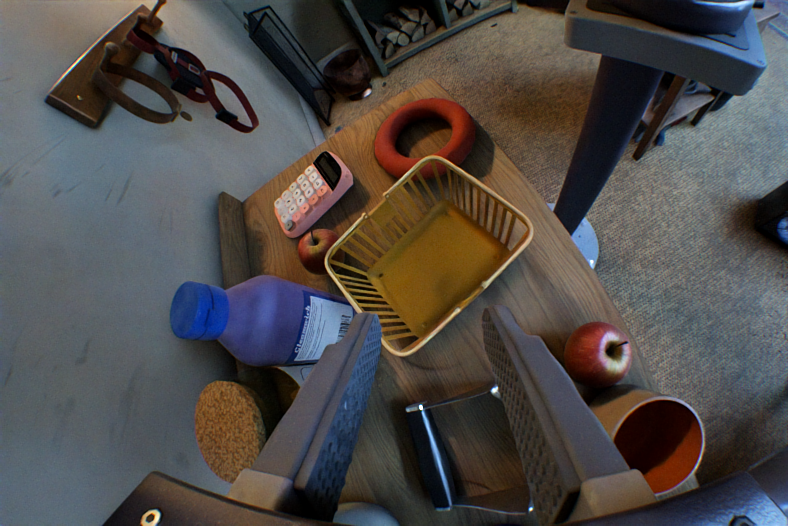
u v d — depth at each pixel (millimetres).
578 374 193
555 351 245
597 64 1088
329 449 61
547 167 1072
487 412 254
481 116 1273
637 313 790
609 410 170
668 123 719
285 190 468
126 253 277
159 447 206
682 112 700
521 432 67
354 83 1494
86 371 180
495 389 223
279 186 478
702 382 618
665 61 123
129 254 280
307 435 61
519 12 1393
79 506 114
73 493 116
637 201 880
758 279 592
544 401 62
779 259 557
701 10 83
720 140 752
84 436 150
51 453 119
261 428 178
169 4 595
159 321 283
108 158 291
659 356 716
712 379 603
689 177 798
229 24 1078
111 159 296
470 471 240
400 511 250
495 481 227
